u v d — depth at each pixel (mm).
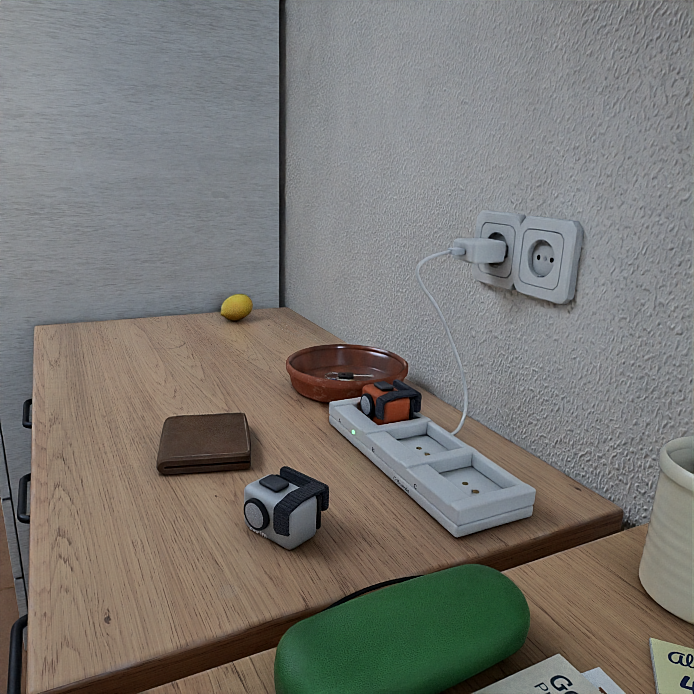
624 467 570
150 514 519
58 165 1082
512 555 499
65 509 522
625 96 528
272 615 408
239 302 1148
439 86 766
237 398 782
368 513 532
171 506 532
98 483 566
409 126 837
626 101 528
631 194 533
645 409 543
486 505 500
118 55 1076
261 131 1226
